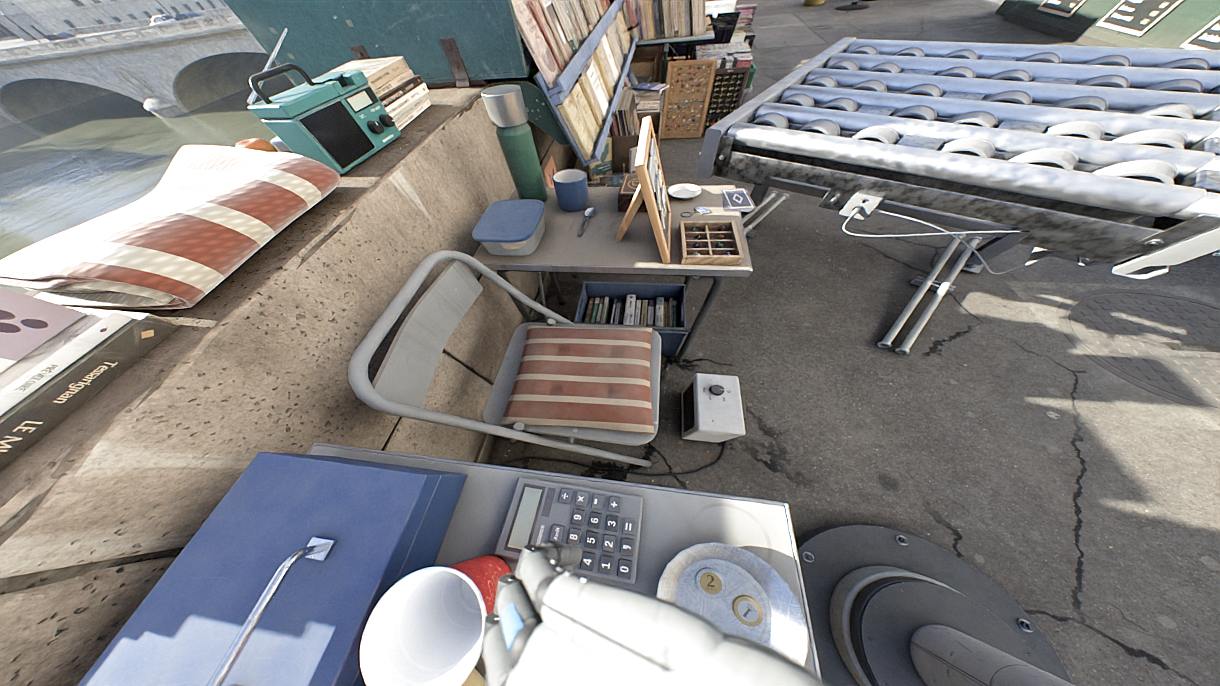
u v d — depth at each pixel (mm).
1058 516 820
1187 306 1158
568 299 1453
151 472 299
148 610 232
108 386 297
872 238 1529
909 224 1568
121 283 310
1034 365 1072
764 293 1373
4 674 236
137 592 298
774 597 262
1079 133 651
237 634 198
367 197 501
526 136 665
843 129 812
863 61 981
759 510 306
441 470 356
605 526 298
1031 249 1397
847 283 1367
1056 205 649
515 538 300
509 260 695
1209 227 522
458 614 264
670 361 1204
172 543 319
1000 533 809
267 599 209
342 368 486
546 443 668
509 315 1109
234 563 246
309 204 437
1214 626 682
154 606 233
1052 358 1082
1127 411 959
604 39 1333
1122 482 852
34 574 248
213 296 369
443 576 263
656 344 752
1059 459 898
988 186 647
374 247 521
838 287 1358
